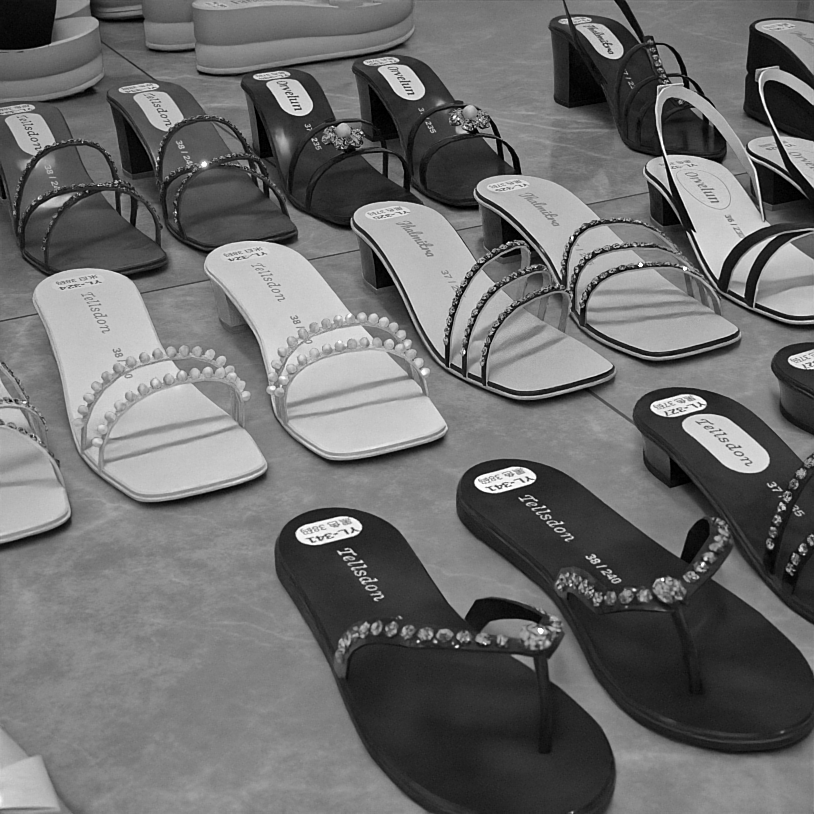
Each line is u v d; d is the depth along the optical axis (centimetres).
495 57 160.2
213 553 78.6
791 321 100.0
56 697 68.6
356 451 85.4
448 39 167.0
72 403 90.2
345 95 149.3
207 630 72.7
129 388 91.7
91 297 97.6
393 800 62.3
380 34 161.5
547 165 130.0
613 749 64.7
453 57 160.5
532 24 171.9
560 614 73.3
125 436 88.3
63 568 77.6
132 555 78.6
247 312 97.2
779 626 72.1
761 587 74.9
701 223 110.6
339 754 64.8
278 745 65.4
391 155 133.2
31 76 147.4
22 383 96.0
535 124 140.0
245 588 75.7
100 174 130.4
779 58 134.6
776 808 61.4
